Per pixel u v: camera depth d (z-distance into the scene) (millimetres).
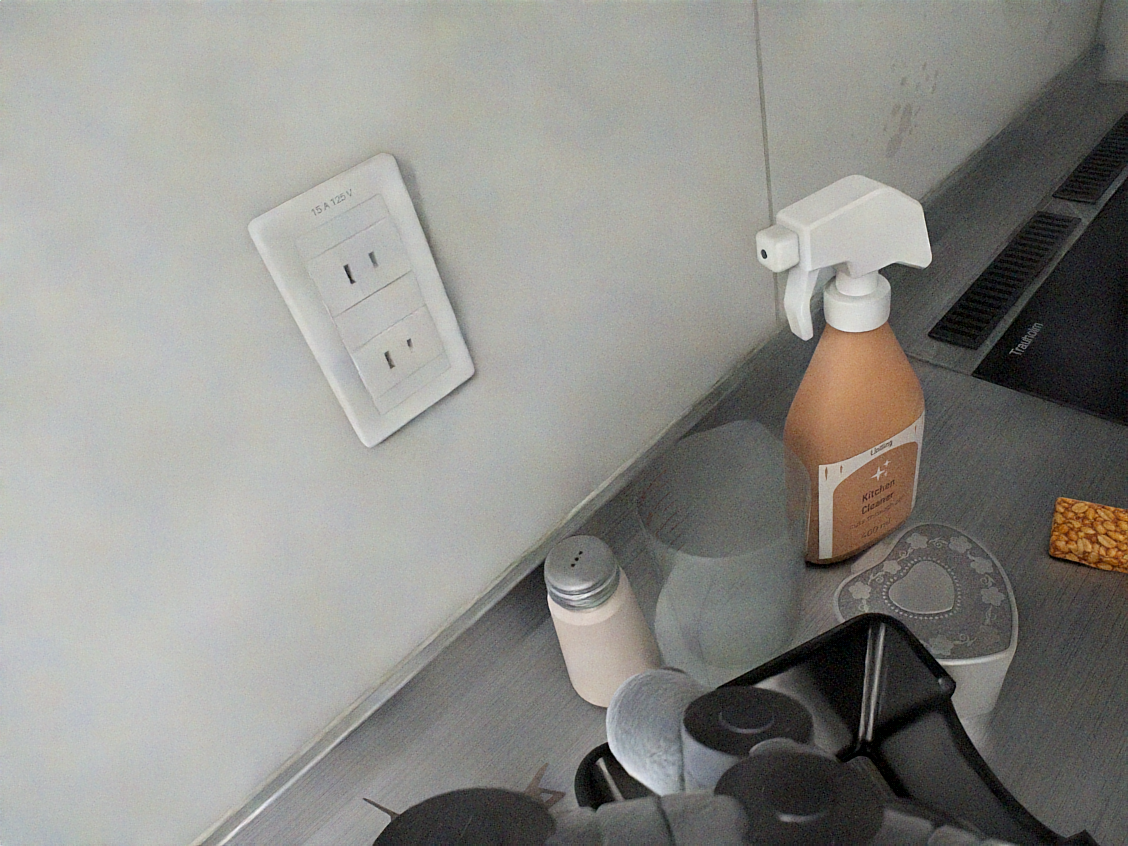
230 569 327
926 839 80
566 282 410
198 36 244
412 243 327
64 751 299
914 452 436
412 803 410
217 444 302
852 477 419
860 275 351
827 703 328
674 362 507
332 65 280
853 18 513
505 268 377
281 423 320
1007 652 340
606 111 385
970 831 95
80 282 246
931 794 317
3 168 219
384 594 398
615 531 507
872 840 80
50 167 228
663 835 83
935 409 553
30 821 298
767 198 516
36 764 292
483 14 316
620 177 410
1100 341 560
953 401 555
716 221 485
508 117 345
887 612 372
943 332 606
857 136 573
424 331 347
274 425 318
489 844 82
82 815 315
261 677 359
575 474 476
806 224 324
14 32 209
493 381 399
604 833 84
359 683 408
